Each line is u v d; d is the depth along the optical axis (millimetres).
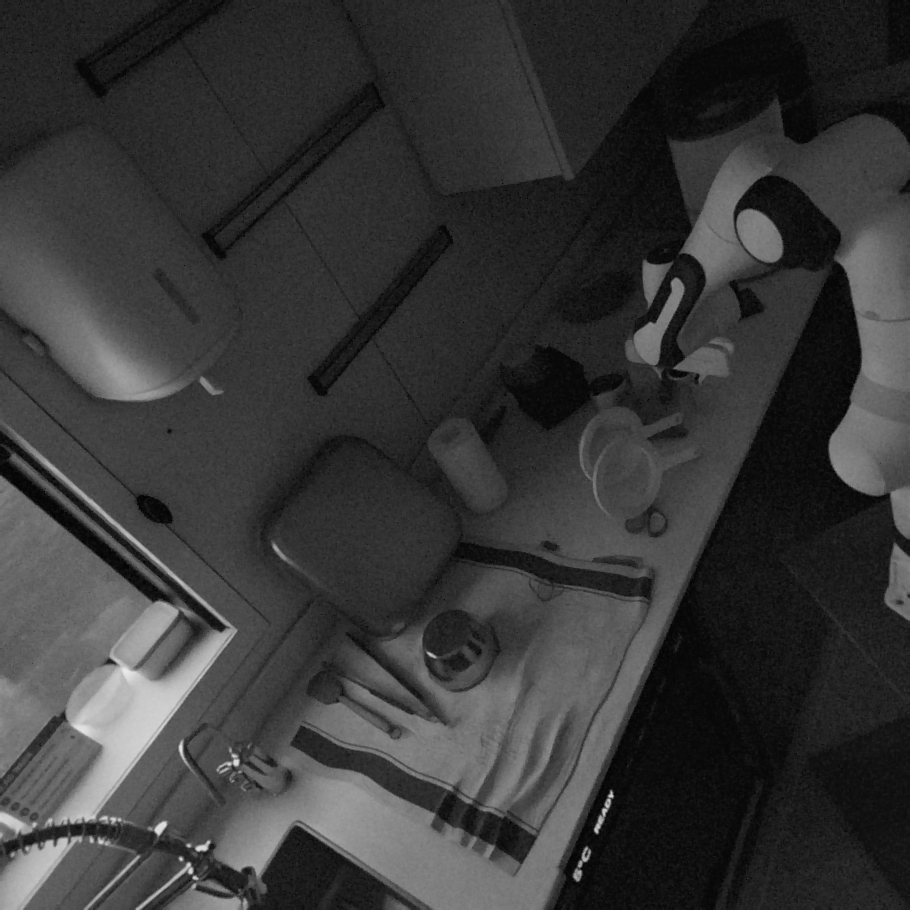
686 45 2226
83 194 937
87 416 1183
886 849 1684
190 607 1403
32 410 1123
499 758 1200
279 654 1485
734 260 1026
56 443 1152
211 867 1075
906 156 831
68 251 940
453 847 1140
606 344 1849
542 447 1685
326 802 1293
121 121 1180
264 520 1437
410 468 1712
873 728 1864
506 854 1097
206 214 1298
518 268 1960
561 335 1963
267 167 1378
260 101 1356
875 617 1164
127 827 997
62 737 1325
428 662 1327
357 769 1309
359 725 1373
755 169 912
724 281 1066
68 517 1415
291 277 1438
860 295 854
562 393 1690
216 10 1260
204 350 1079
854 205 818
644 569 1323
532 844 1091
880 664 1114
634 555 1366
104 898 1063
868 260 818
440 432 1555
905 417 892
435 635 1338
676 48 2247
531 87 1391
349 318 1552
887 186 825
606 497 1365
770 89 1569
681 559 1316
